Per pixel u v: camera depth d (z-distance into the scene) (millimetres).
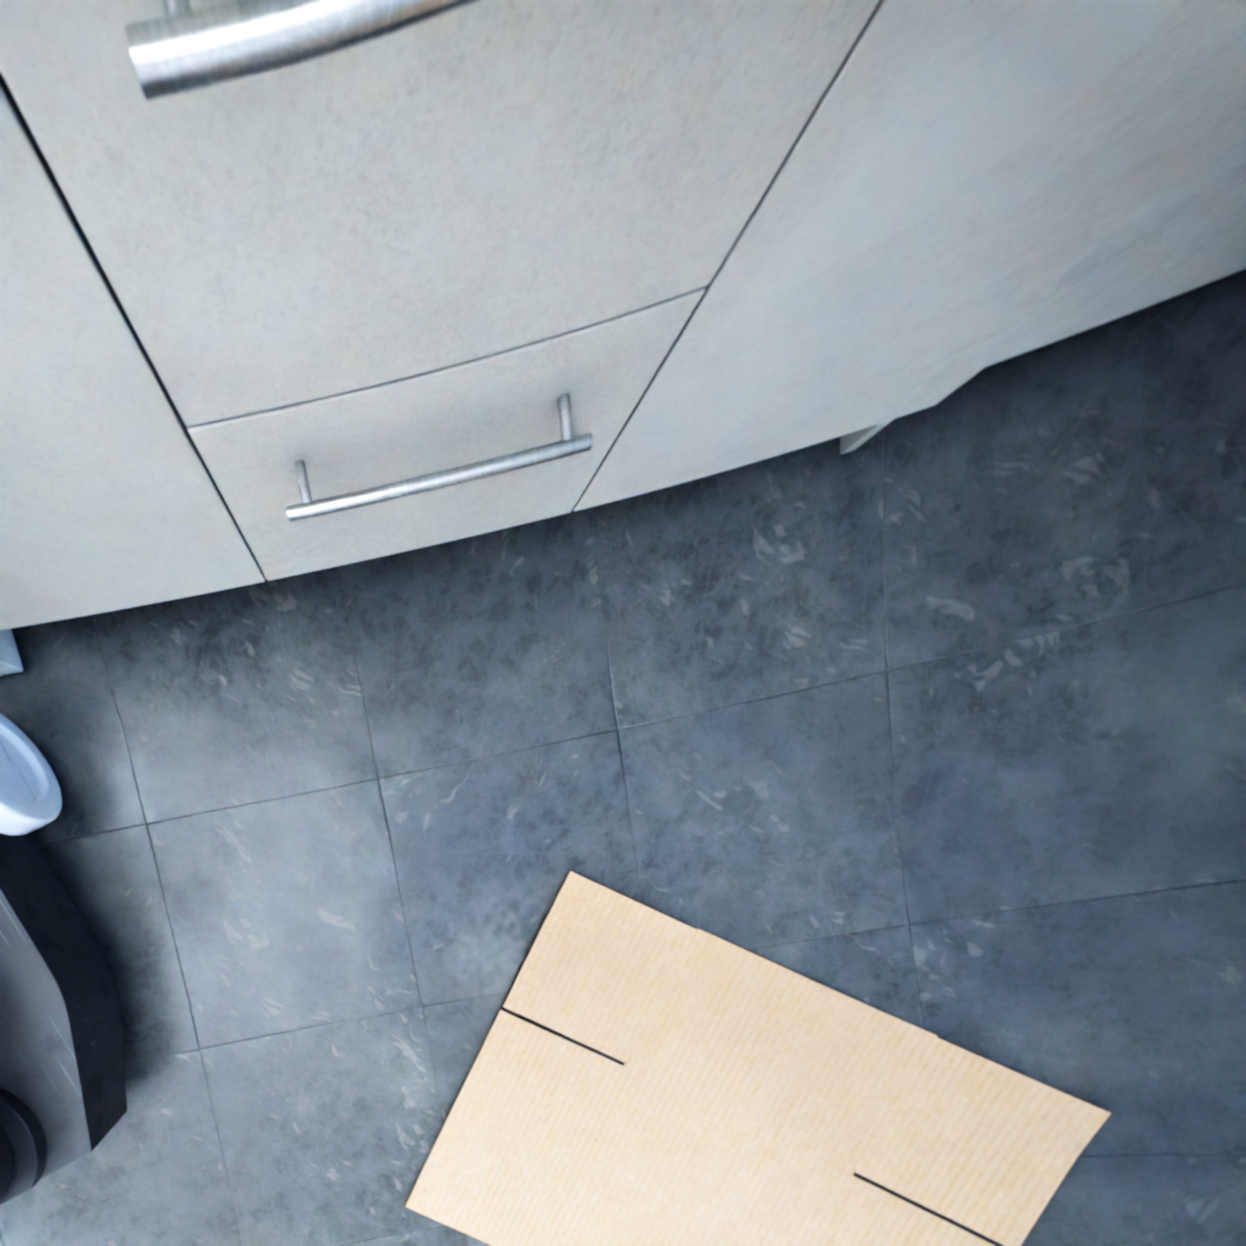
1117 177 489
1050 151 445
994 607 885
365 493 519
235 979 961
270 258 349
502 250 375
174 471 503
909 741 907
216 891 944
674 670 897
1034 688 898
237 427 466
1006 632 889
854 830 923
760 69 334
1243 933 935
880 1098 966
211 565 674
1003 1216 980
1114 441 864
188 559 651
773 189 394
